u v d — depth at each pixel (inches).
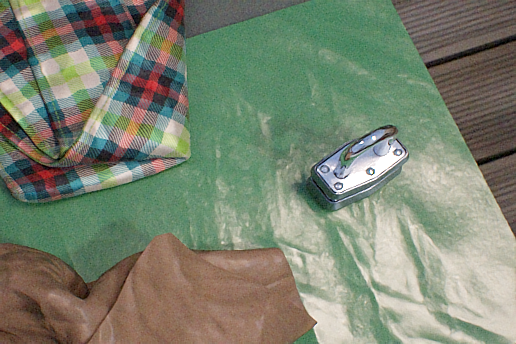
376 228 22.22
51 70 22.29
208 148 22.58
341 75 23.05
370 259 22.05
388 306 21.82
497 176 52.83
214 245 22.06
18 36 22.63
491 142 53.24
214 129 22.69
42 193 21.62
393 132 19.55
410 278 21.97
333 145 22.65
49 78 22.26
